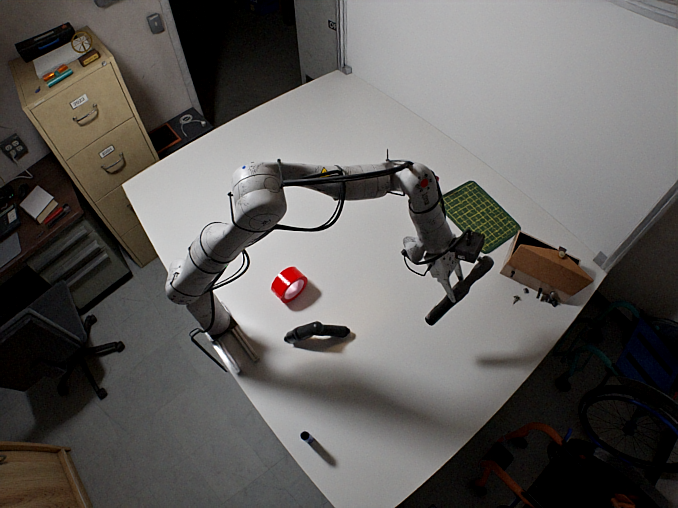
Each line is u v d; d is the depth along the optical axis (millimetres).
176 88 2320
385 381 1124
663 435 1655
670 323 1485
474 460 1694
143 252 2241
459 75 1422
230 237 706
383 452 1010
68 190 1716
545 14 971
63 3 1469
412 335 1200
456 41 1325
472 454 1711
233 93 3279
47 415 1765
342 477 973
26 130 1716
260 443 1765
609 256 1256
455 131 1634
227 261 791
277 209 650
